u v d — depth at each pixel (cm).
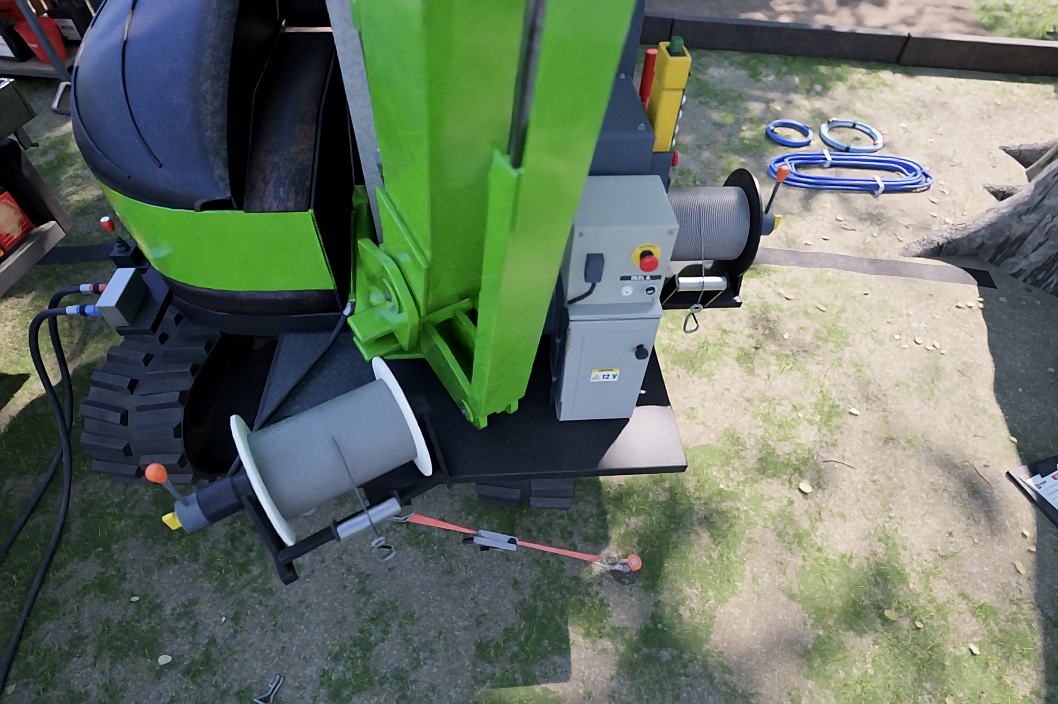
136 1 149.6
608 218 112.8
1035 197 268.5
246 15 152.0
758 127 371.4
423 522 154.9
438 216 102.2
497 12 76.5
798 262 285.2
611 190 119.1
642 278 121.6
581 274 119.6
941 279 279.5
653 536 190.9
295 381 158.9
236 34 145.3
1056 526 196.8
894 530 194.8
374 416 122.5
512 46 82.1
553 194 77.7
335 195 165.7
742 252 159.5
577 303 126.1
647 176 122.8
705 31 442.5
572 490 168.2
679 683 163.2
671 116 127.9
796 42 440.4
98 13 158.2
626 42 135.7
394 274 124.4
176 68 140.1
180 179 137.7
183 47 141.7
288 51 170.2
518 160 78.0
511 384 127.1
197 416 188.0
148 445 170.7
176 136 137.2
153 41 142.7
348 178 182.2
